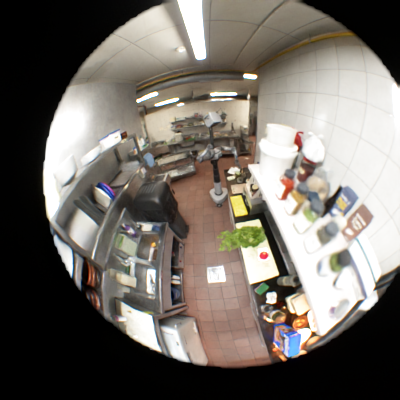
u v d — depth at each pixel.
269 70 0.866
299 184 0.438
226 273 1.255
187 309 0.670
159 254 0.824
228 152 4.122
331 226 0.253
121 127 0.847
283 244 0.806
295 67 0.505
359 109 0.210
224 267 1.337
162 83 1.129
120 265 0.478
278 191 0.586
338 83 0.254
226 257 1.479
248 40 0.417
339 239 0.332
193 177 3.228
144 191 1.045
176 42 0.319
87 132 0.295
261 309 0.377
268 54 0.655
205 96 5.114
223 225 1.983
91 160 0.304
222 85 2.625
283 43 0.367
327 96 0.388
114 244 0.544
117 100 0.603
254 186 1.045
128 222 0.911
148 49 0.245
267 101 1.172
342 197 0.378
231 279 1.174
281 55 0.553
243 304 0.822
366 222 0.207
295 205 0.448
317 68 0.326
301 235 0.409
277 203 0.581
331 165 0.525
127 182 0.714
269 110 1.189
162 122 3.367
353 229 0.276
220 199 2.191
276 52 0.570
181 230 1.536
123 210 0.882
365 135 0.232
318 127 0.569
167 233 1.128
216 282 1.125
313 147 0.542
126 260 0.554
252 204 1.029
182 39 0.303
